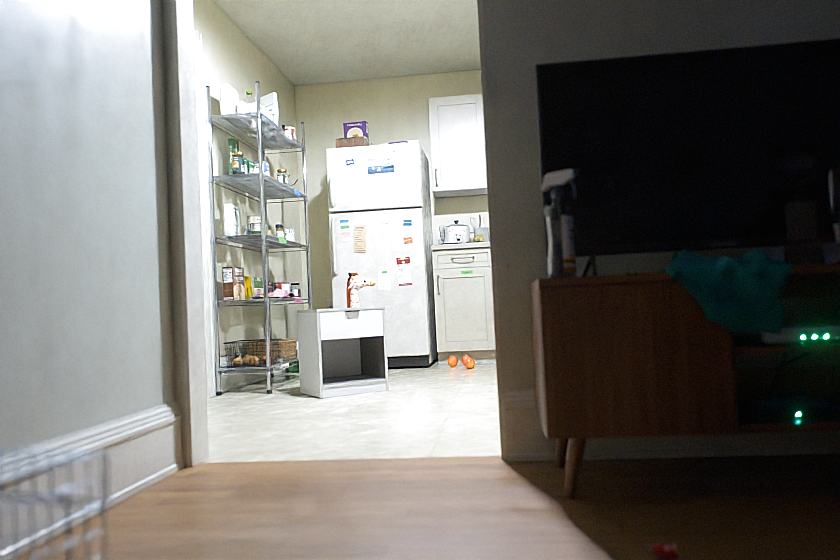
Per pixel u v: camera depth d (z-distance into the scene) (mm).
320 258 5627
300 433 2493
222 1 4100
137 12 1939
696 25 1910
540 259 1936
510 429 1912
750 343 1560
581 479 1681
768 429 1446
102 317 1690
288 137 4414
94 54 1715
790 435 1830
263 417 2913
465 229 5227
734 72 1672
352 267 4830
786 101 1657
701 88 1680
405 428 2491
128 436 1742
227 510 1565
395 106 5600
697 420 1444
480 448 2091
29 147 1455
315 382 3494
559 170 1711
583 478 1690
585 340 1475
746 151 1663
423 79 5582
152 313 1934
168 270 2042
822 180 1641
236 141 4082
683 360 1451
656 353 1458
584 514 1411
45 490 1425
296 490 1709
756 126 1662
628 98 1698
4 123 1384
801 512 1358
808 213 1538
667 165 1683
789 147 1652
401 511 1493
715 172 1669
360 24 4532
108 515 1571
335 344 3856
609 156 1699
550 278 1487
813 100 1650
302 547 1297
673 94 1687
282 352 4136
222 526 1449
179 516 1536
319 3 4191
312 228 5643
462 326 4875
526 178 1948
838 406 1557
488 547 1249
